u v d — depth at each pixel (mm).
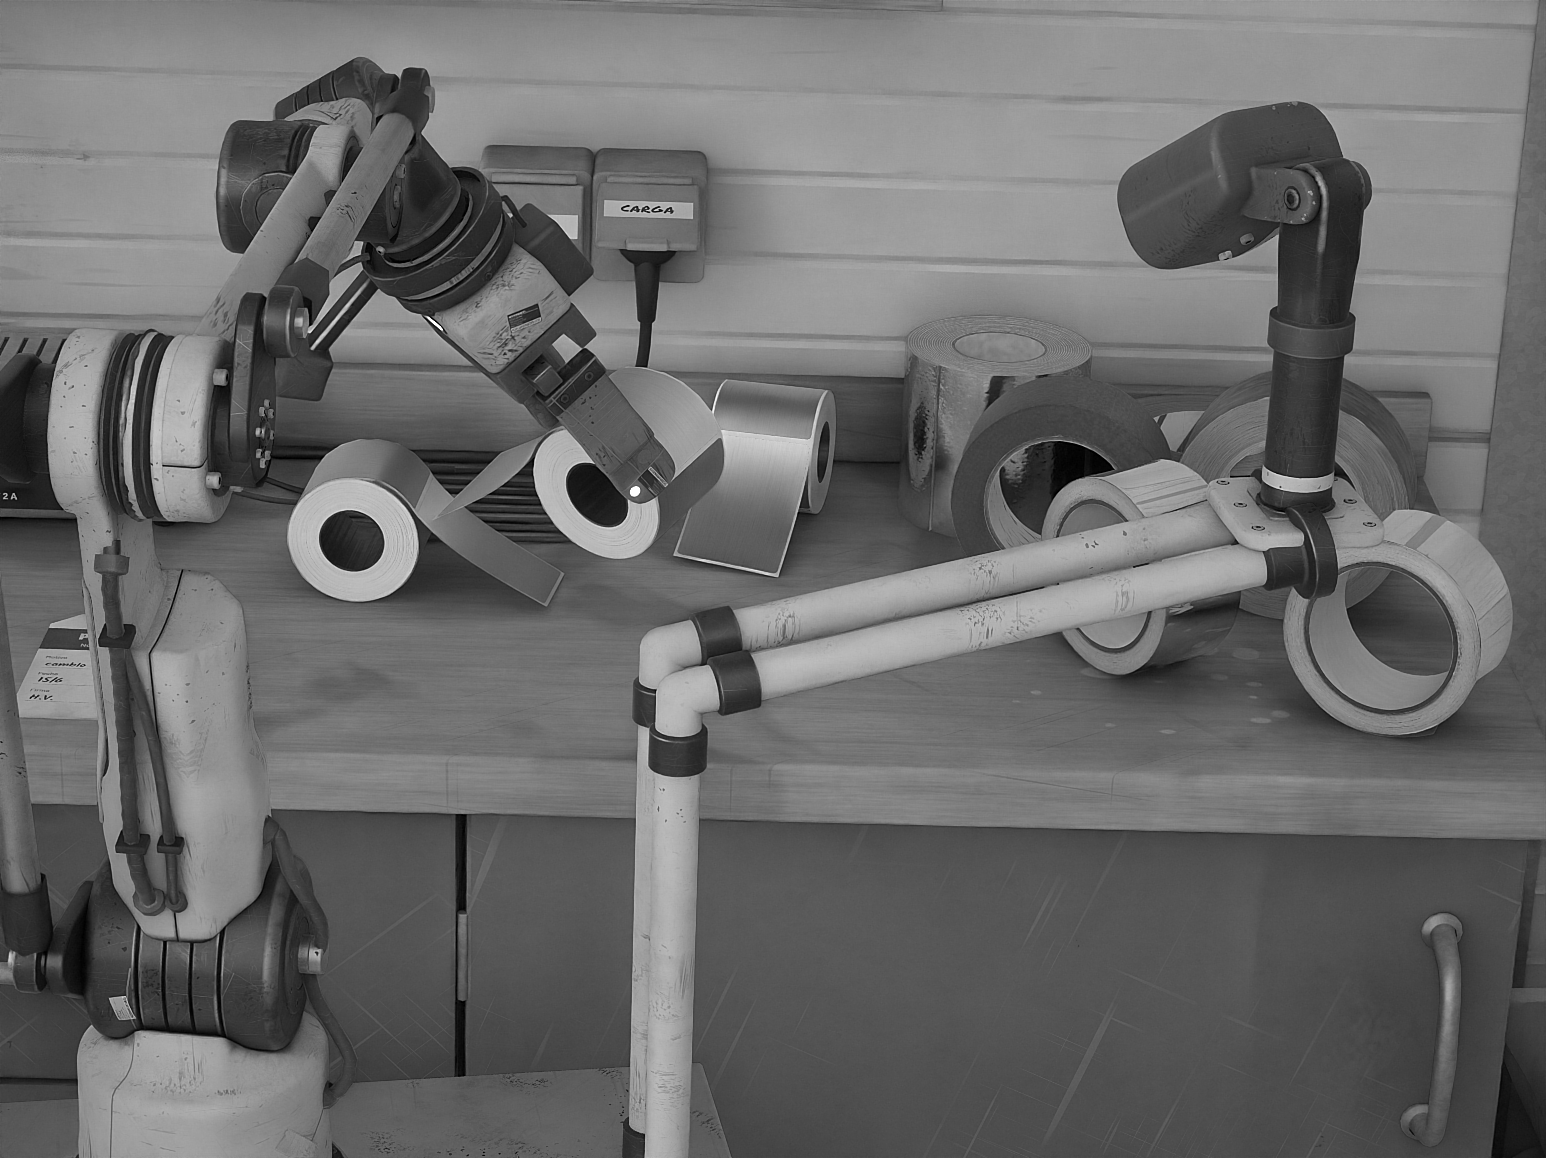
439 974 1988
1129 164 2260
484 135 2247
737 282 2284
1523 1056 2312
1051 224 2273
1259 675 2041
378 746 1922
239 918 1514
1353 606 2132
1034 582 1556
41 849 1957
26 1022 1995
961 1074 2015
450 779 1918
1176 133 2253
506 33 2224
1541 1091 2271
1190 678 2034
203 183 2255
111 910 1517
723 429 2196
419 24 2221
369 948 1981
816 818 1929
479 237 1737
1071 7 2224
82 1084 1550
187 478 1374
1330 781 1927
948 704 1993
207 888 1494
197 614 1458
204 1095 1527
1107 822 1933
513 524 2201
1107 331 2299
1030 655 2055
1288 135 1532
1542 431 2326
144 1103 1525
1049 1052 2011
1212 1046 2011
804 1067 2012
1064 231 2275
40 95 2234
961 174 2261
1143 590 1521
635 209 2182
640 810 1549
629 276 2228
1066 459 2200
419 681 1996
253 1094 1531
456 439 2301
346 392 2288
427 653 2029
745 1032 2004
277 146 1604
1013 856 1967
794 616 1531
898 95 2243
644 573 2140
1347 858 1971
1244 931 1986
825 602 1535
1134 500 1987
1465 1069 2019
